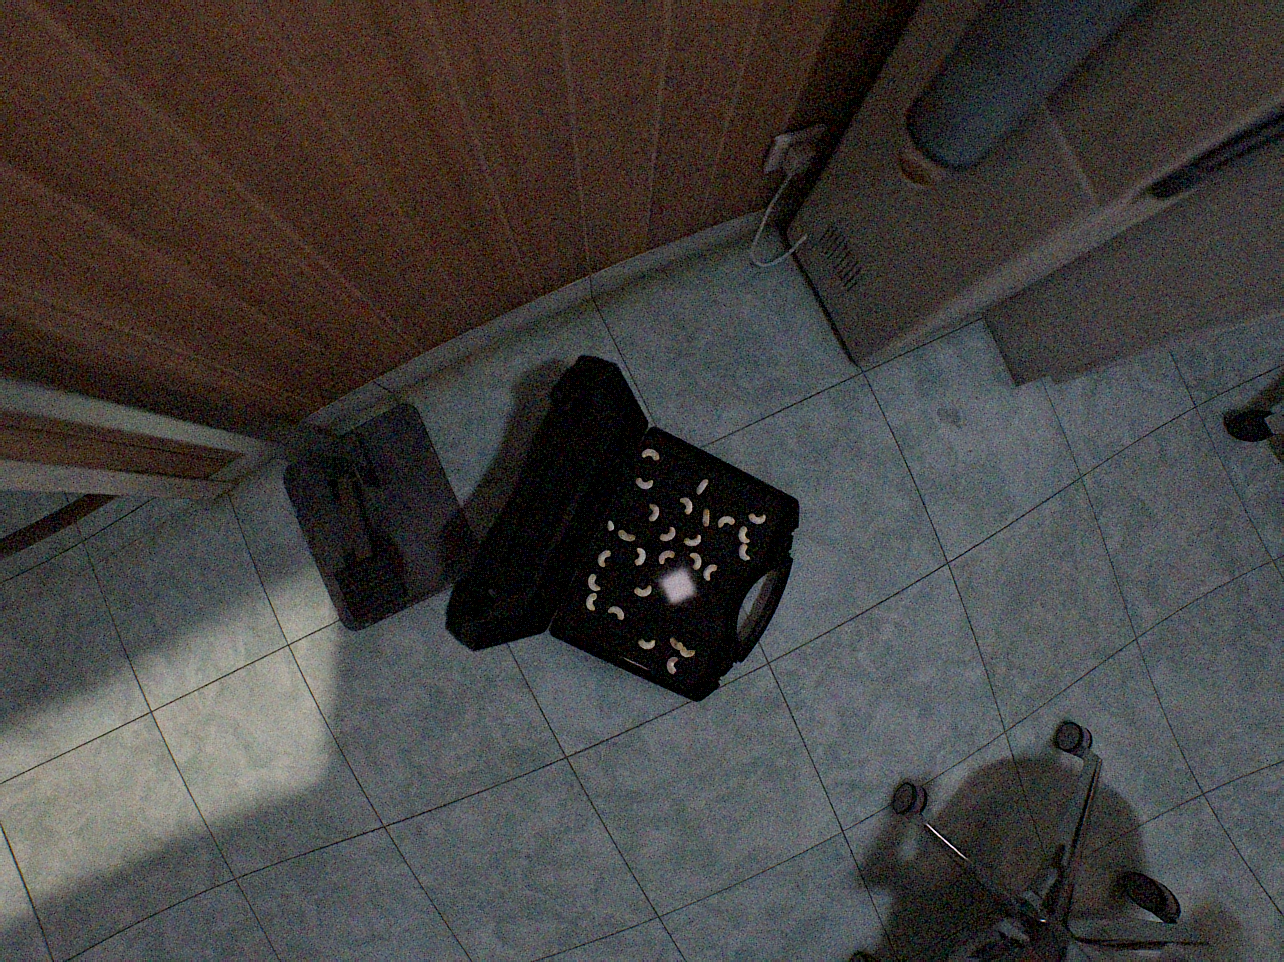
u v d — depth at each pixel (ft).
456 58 1.219
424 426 3.276
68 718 3.179
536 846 3.221
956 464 3.339
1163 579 3.348
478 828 3.218
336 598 3.229
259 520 3.251
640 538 3.253
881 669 3.292
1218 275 1.915
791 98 1.992
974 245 1.865
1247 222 1.796
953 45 1.476
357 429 3.262
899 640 3.299
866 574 3.308
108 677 3.194
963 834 3.267
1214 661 3.336
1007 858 3.266
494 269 2.462
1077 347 2.698
